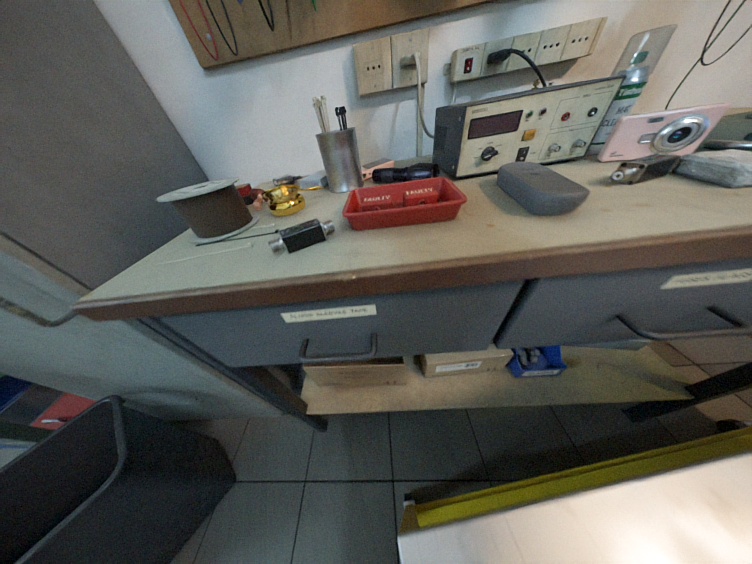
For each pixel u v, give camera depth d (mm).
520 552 166
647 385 591
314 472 735
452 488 655
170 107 507
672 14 408
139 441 521
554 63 454
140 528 504
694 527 163
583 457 665
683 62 453
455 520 190
